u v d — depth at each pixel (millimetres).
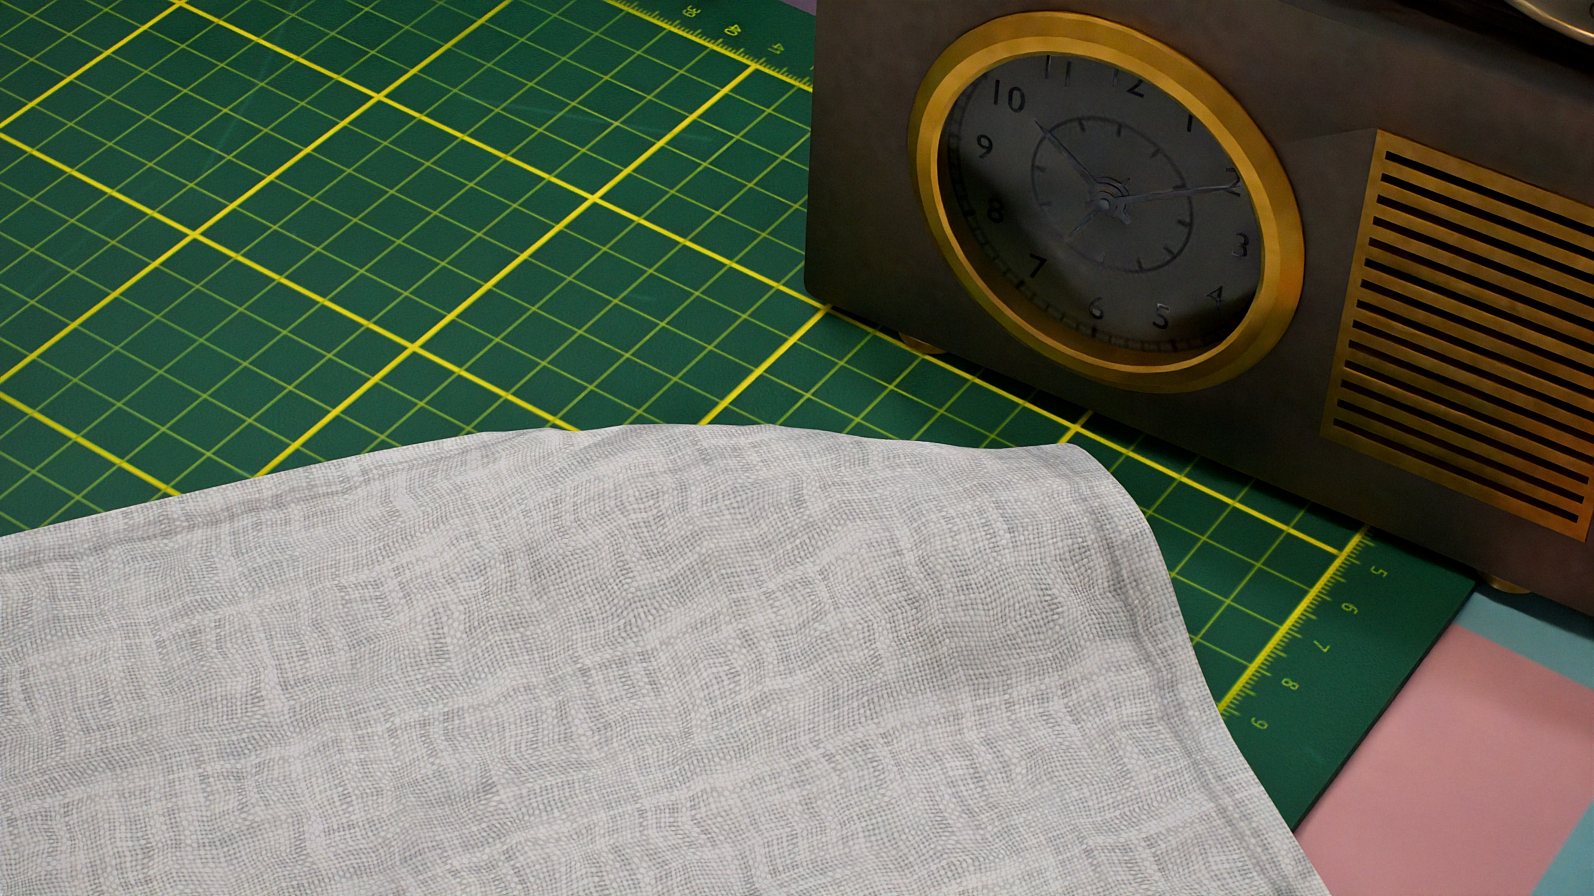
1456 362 477
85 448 512
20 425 515
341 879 447
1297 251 478
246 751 464
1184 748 471
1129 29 471
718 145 576
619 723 469
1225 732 473
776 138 578
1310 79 460
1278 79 463
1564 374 466
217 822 454
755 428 501
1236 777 467
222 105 580
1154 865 454
